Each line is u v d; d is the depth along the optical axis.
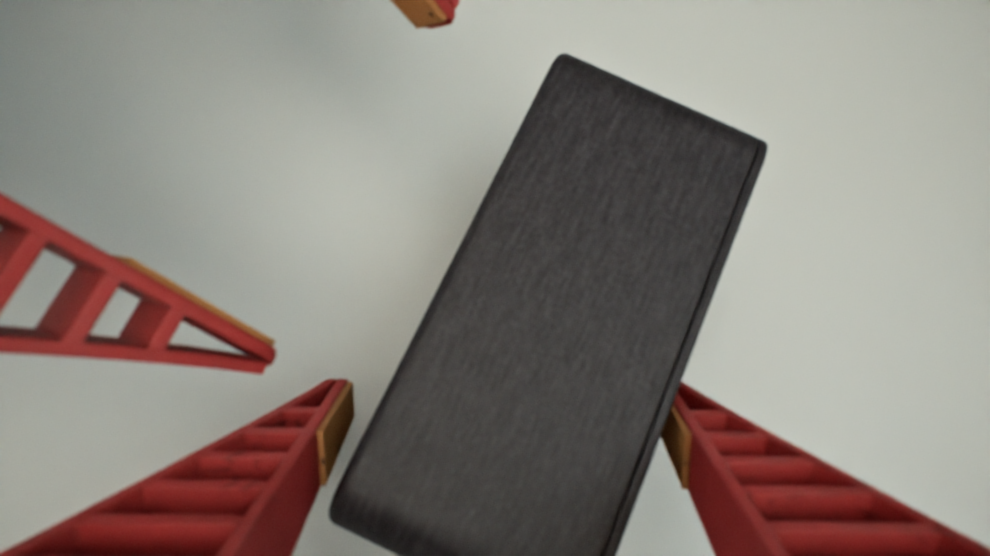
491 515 0.116
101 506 0.094
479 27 0.216
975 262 0.206
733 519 0.097
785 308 0.197
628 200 0.134
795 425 0.188
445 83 0.209
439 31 0.214
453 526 0.115
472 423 0.120
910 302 0.201
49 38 0.203
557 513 0.117
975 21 0.230
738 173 0.138
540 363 0.124
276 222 0.193
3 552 0.084
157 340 0.094
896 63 0.223
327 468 0.123
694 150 0.138
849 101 0.218
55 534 0.088
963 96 0.222
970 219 0.210
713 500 0.106
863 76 0.221
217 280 0.187
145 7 0.209
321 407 0.129
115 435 0.174
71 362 0.179
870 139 0.215
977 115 0.220
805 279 0.200
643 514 0.179
